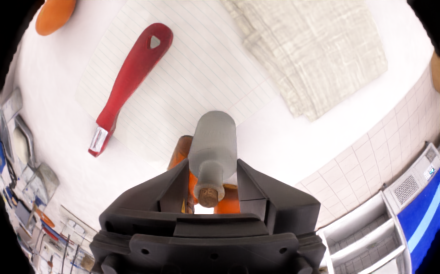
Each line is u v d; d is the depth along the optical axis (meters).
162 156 0.214
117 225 0.053
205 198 0.110
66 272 1.068
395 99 0.156
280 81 0.156
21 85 0.139
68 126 0.190
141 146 0.206
